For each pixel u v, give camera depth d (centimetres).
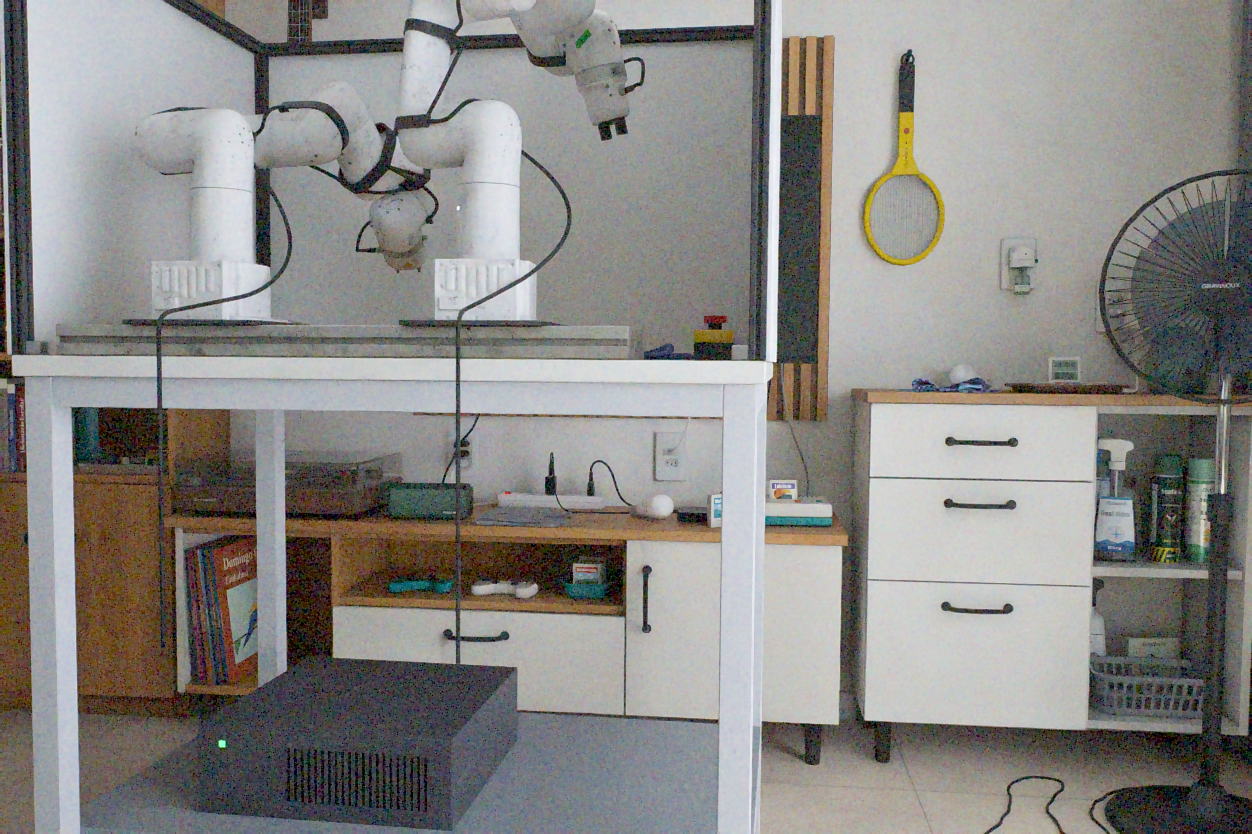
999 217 257.9
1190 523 232.7
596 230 197.7
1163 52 251.7
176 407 139.3
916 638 231.2
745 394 128.2
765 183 125.6
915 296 261.2
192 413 263.4
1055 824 207.7
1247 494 224.2
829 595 229.2
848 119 260.7
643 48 194.7
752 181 125.8
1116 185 254.5
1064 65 254.4
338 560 243.4
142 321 138.0
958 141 258.1
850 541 266.2
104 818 152.0
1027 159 256.5
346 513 241.4
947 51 257.2
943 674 230.9
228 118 141.5
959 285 259.9
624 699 236.7
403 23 271.9
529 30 155.1
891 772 233.5
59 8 149.5
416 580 250.9
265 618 206.3
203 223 141.3
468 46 197.5
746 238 193.8
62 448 144.1
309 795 151.5
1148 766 238.3
